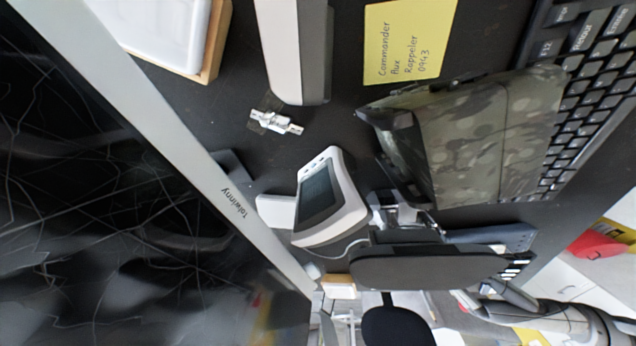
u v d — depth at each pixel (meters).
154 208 0.088
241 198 0.157
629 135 0.205
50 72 0.065
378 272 0.162
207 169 0.128
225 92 0.204
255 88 0.199
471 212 0.308
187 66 0.149
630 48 0.148
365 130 0.222
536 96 0.067
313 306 3.129
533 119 0.072
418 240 0.189
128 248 0.075
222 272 0.119
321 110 0.210
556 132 0.198
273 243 0.193
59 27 0.071
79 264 0.062
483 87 0.070
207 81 0.167
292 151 0.250
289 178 0.284
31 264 0.053
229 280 0.123
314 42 0.058
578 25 0.139
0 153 0.052
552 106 0.069
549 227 0.320
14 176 0.054
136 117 0.091
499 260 0.134
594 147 0.199
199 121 0.229
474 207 0.299
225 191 0.140
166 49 0.155
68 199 0.063
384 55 0.165
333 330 1.694
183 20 0.146
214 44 0.147
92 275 0.064
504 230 0.304
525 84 0.065
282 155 0.256
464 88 0.080
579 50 0.146
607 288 0.961
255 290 0.146
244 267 0.140
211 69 0.164
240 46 0.174
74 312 0.059
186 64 0.151
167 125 0.106
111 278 0.068
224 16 0.143
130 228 0.077
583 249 1.013
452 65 0.173
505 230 0.304
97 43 0.082
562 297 1.184
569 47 0.146
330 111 0.210
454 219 0.323
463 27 0.154
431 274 0.158
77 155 0.067
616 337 0.183
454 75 0.178
